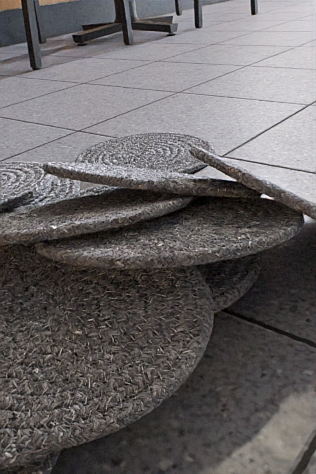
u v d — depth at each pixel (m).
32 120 0.866
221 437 0.261
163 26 1.719
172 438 0.263
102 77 1.161
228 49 1.370
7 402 0.232
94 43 1.713
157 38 1.695
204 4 2.750
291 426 0.264
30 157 0.690
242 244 0.272
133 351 0.252
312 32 1.525
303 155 0.612
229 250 0.267
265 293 0.369
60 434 0.214
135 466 0.250
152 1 2.393
